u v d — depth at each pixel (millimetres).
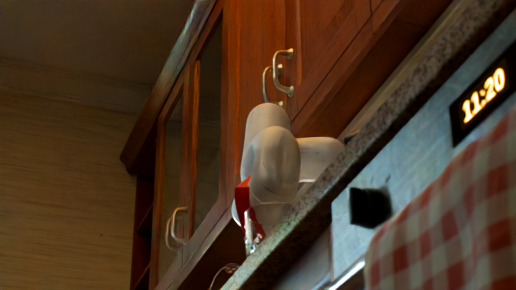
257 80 2349
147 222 3596
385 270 719
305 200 1091
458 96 812
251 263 1238
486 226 592
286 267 1212
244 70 2471
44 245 3544
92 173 3741
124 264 3614
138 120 3550
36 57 3741
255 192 1539
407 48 1830
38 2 3449
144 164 3689
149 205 3732
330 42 1914
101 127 3845
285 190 1529
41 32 3603
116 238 3651
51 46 3679
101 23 3557
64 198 3655
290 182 1539
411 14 1740
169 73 3253
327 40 1950
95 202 3689
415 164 867
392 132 928
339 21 1901
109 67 3801
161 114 3374
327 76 1902
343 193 1012
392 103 914
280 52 2121
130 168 3754
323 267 1090
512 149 595
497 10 765
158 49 3698
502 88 746
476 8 790
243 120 2407
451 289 637
